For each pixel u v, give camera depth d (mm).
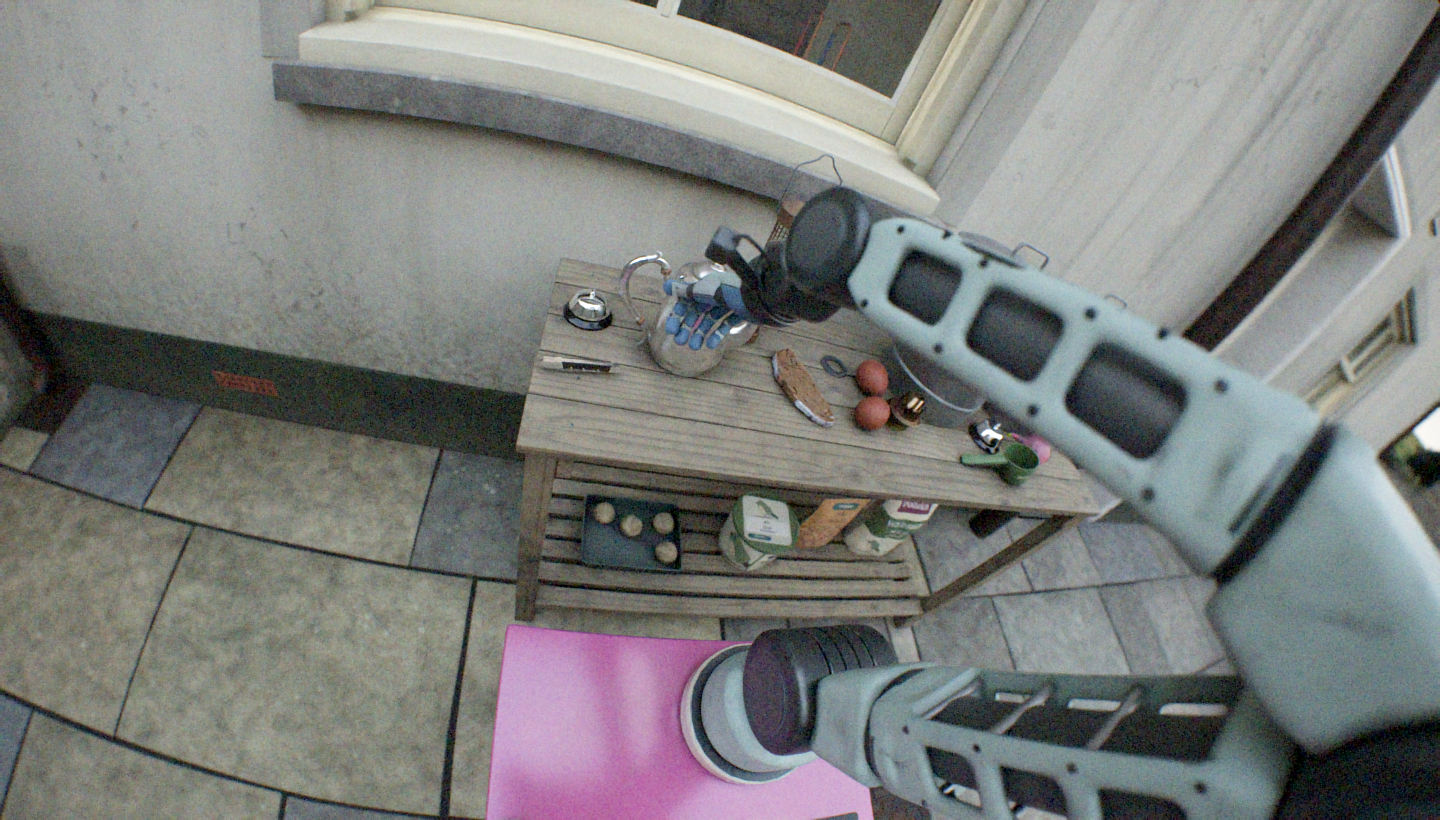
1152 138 746
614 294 874
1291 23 473
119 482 929
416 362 1150
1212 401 124
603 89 694
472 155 786
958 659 1454
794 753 400
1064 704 241
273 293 944
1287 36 497
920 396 827
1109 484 157
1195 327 1088
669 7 738
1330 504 81
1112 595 1914
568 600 1094
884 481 764
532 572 920
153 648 749
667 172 846
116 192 667
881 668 359
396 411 1275
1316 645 81
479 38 672
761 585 1278
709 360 749
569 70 673
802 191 837
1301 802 69
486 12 710
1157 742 149
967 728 238
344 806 744
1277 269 840
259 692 813
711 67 826
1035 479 922
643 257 647
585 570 1158
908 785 280
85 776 502
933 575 1672
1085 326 168
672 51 799
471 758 908
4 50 357
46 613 643
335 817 718
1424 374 1524
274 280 919
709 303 447
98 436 965
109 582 777
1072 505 910
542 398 660
